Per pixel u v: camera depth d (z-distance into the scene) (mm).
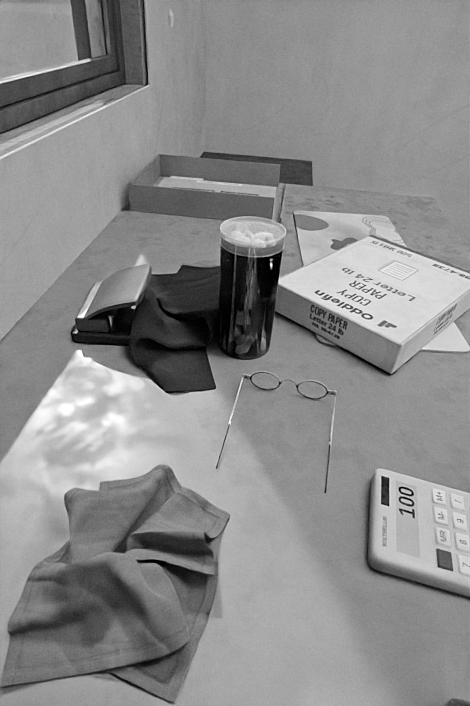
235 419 525
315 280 688
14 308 651
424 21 1587
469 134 1776
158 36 1142
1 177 585
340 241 931
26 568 378
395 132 1806
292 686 322
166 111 1293
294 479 463
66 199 766
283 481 460
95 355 606
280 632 349
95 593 343
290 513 431
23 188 637
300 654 338
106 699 311
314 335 667
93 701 309
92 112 831
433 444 509
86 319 603
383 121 1789
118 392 551
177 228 955
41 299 709
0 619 347
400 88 1715
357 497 449
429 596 376
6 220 607
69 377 569
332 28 1634
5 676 315
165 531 377
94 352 611
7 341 621
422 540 397
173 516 415
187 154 1622
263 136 1881
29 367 580
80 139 790
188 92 1525
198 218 1004
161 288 748
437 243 958
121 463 468
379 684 325
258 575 383
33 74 749
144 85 1131
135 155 1080
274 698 316
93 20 960
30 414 516
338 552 403
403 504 423
